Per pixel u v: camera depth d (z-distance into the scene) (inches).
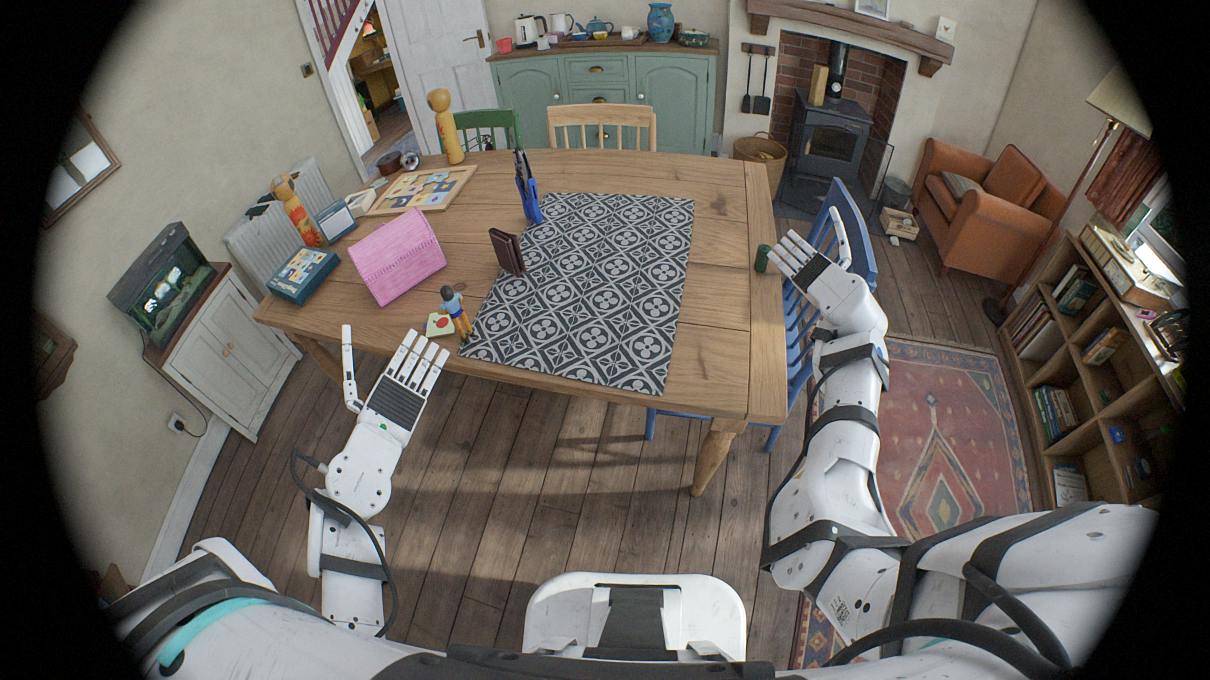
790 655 34.96
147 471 36.90
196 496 47.58
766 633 37.36
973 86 62.73
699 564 44.40
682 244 36.66
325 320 34.53
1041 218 48.09
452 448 56.81
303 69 61.22
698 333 30.24
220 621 2.27
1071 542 2.58
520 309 32.99
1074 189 35.22
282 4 46.99
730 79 78.68
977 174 65.56
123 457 32.08
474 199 44.95
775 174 81.92
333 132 78.25
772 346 28.94
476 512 50.45
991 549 3.99
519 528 48.94
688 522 48.10
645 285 33.65
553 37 79.83
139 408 36.66
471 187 46.95
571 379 28.53
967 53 56.89
